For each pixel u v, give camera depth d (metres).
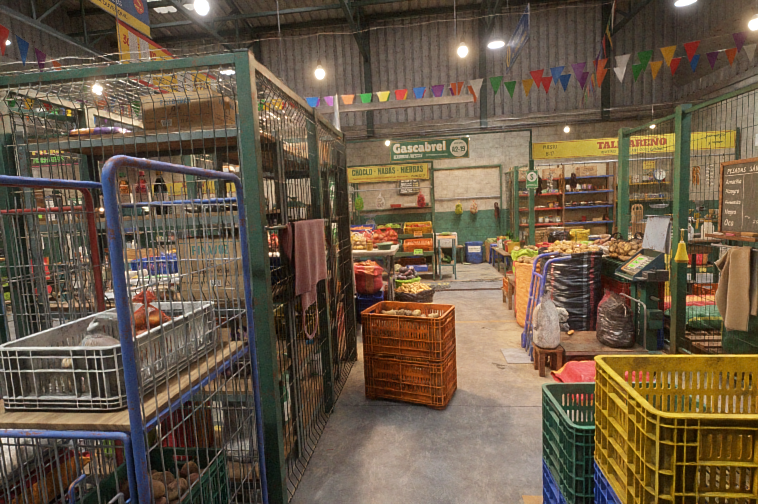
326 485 2.092
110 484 1.455
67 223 1.888
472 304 5.683
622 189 4.388
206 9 2.483
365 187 10.035
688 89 8.701
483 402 2.880
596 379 1.179
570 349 3.193
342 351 3.220
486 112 9.414
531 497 1.936
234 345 1.564
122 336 0.944
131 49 5.627
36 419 1.048
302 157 2.565
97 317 1.193
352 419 2.736
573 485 1.430
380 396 2.967
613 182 9.004
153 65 1.699
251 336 1.613
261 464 1.667
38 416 1.064
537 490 1.981
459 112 9.698
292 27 9.585
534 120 9.427
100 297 1.673
